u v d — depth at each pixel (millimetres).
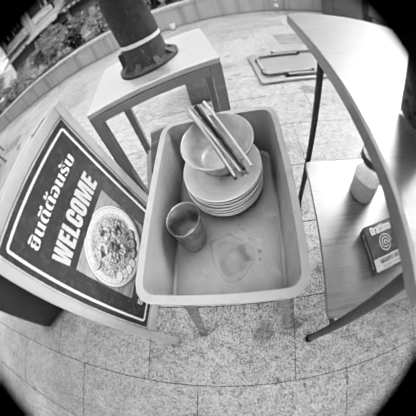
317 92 524
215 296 331
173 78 564
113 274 623
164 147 533
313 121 609
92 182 593
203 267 486
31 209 414
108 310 582
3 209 341
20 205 387
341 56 258
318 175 697
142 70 597
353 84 219
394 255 462
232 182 495
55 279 450
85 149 576
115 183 674
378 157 170
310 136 660
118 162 740
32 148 416
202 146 514
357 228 572
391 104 188
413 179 140
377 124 180
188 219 507
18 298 782
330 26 328
